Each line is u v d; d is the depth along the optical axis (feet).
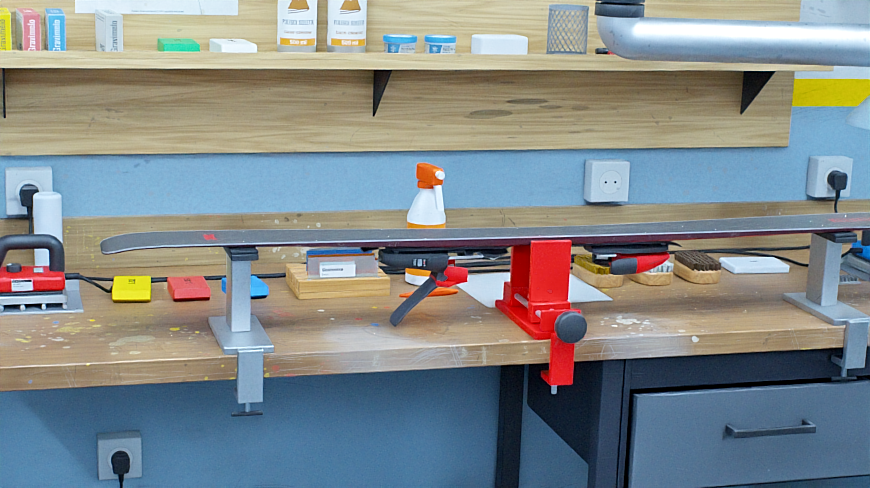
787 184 10.804
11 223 9.300
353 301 8.958
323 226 9.852
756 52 9.029
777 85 10.550
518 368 10.252
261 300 8.908
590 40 10.095
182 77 9.408
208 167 9.631
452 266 8.400
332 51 9.322
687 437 8.755
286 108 9.632
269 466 10.195
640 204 10.474
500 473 10.417
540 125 10.131
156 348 7.904
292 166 9.780
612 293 9.359
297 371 7.940
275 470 10.214
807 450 9.002
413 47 9.451
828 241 8.991
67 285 8.912
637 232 8.629
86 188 9.450
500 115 10.038
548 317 8.288
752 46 9.012
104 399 9.780
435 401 10.425
